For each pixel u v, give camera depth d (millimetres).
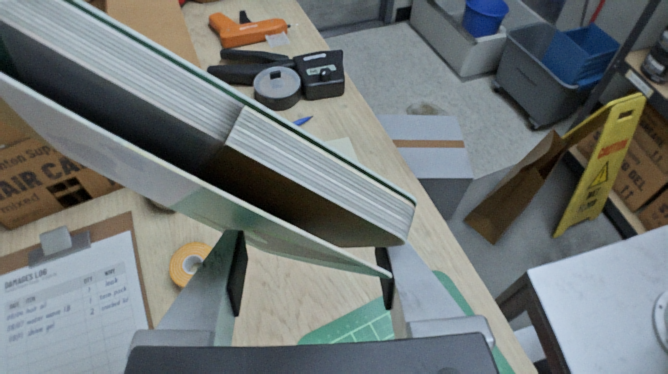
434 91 2033
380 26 2371
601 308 521
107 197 548
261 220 118
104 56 91
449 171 1350
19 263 474
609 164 1361
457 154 1396
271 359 86
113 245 499
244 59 714
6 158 418
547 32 1889
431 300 125
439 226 542
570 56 1524
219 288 130
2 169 426
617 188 1558
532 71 1723
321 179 117
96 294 458
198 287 131
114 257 489
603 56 1516
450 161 1376
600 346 488
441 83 2074
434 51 2245
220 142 105
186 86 101
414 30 2363
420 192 574
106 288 464
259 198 143
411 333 111
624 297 530
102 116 120
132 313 448
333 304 473
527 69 1747
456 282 494
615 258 569
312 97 668
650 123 1335
